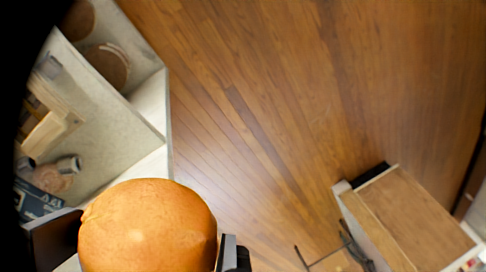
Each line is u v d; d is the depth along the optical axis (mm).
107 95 350
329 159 1591
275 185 1559
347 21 1000
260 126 1205
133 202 90
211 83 970
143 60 715
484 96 1826
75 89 323
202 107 1024
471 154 2499
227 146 1210
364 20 1024
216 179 1331
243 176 1395
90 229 85
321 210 2004
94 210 90
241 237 1819
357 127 1484
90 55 575
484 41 1389
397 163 1967
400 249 1441
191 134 1090
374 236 1488
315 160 1543
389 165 1815
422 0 1046
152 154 442
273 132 1262
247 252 107
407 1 1026
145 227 85
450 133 1993
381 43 1138
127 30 641
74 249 97
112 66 618
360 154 1684
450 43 1298
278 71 1045
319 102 1244
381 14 1031
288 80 1093
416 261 1365
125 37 651
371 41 1111
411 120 1648
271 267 2396
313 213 1988
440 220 1440
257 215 1707
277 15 885
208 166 1249
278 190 1606
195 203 109
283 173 1510
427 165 2217
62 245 87
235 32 873
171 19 762
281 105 1169
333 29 1004
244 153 1282
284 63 1031
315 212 1989
